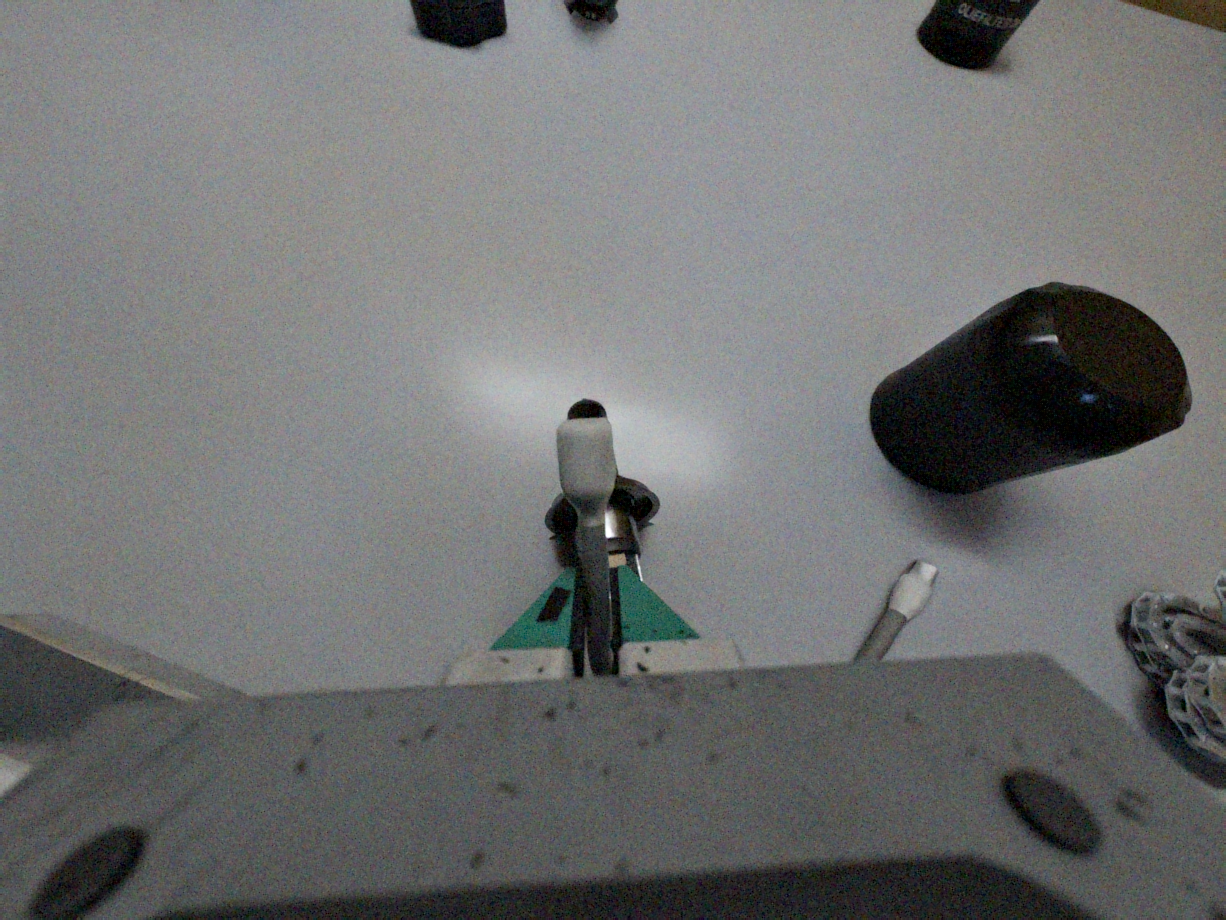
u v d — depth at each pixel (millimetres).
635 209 229
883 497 179
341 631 142
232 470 158
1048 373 125
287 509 155
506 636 80
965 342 148
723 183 243
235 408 167
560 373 187
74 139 211
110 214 196
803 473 179
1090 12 372
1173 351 128
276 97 236
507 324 194
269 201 208
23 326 172
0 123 210
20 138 208
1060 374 124
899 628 151
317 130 229
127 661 124
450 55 265
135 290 183
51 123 213
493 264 206
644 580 157
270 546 150
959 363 148
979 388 140
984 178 268
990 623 163
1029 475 154
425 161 228
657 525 165
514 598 151
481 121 244
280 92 238
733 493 173
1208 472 199
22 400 161
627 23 297
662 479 173
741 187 244
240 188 209
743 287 215
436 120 241
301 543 151
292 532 152
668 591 156
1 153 204
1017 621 164
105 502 150
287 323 183
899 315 218
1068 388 123
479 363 185
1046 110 305
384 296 193
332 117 234
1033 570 173
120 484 153
